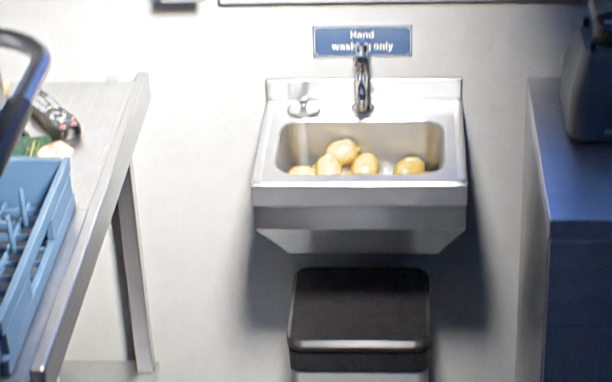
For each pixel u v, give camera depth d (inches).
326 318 118.73
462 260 127.05
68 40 118.97
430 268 127.67
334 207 108.87
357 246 115.72
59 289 92.27
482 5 115.15
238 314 131.42
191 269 129.33
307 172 114.16
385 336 116.27
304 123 116.93
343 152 115.64
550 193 101.66
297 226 109.90
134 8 117.19
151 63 119.52
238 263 128.69
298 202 108.76
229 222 126.64
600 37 106.08
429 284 128.51
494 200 123.87
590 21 115.24
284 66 118.89
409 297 120.83
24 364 87.01
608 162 105.09
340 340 116.05
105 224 102.30
